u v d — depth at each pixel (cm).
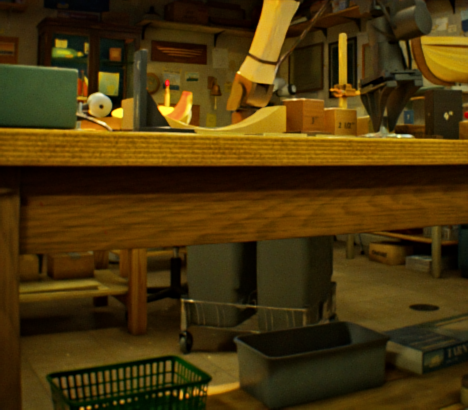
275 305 232.9
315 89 617.5
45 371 214.0
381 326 282.7
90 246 72.5
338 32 592.2
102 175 73.7
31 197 69.3
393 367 161.8
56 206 70.7
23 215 68.8
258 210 84.4
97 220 73.1
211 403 137.1
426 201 100.3
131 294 265.1
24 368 215.7
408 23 112.7
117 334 264.6
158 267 428.1
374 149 89.1
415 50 158.8
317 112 116.8
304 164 82.9
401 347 159.2
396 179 97.3
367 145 88.5
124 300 277.2
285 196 86.7
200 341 258.0
